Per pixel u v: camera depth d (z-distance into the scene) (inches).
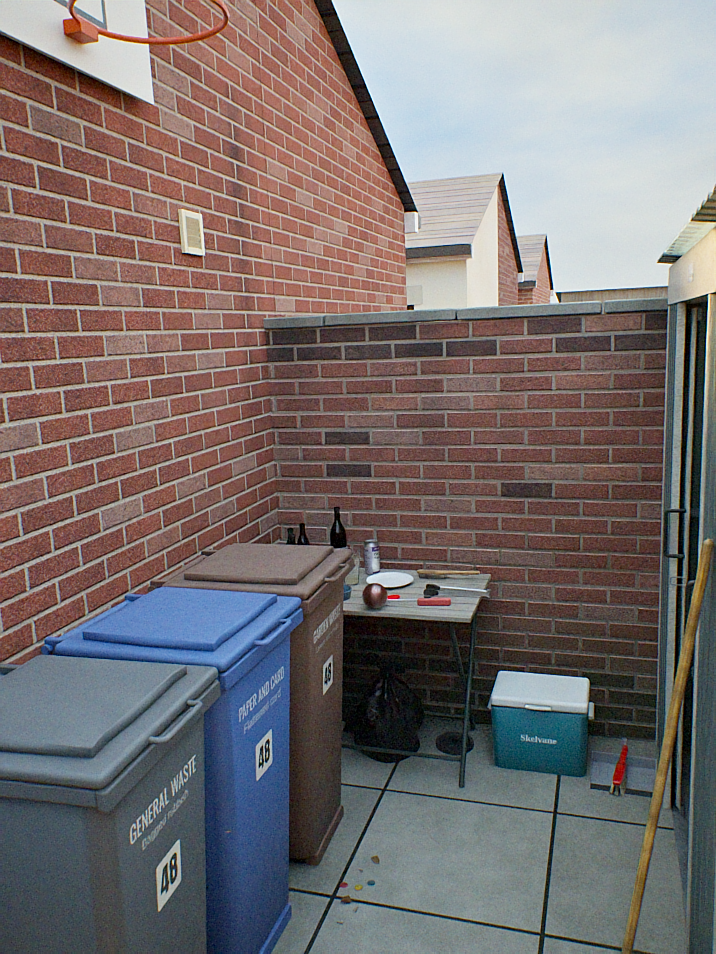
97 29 86.87
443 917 95.78
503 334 127.97
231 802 80.34
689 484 104.91
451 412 132.94
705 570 65.67
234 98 127.08
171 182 109.22
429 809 117.03
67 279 88.60
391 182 218.36
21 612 82.40
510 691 126.35
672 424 110.93
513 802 117.92
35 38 80.85
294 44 150.65
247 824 83.89
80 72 90.42
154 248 105.35
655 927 92.86
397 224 225.19
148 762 61.72
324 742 106.73
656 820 71.05
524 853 106.51
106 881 59.55
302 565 101.93
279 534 146.56
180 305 111.89
